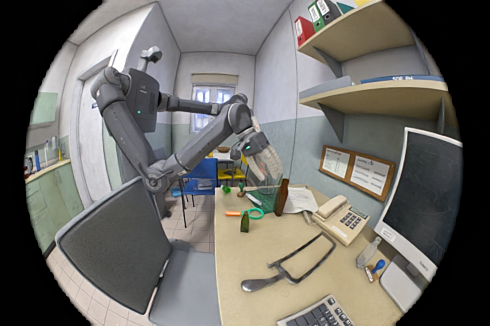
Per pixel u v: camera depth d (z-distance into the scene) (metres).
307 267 0.232
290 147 1.168
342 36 0.211
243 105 0.353
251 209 0.493
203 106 0.814
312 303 0.128
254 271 0.237
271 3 0.550
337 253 0.253
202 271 0.415
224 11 0.745
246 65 2.109
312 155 0.858
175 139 2.302
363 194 0.432
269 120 1.653
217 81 2.103
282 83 1.198
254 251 0.303
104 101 0.184
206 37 1.355
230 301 0.154
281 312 0.123
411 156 0.118
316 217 0.414
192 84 2.039
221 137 0.367
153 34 0.650
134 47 0.510
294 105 1.038
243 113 0.359
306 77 0.792
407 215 0.110
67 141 0.448
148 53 0.315
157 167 0.335
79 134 0.620
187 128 2.294
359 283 0.125
